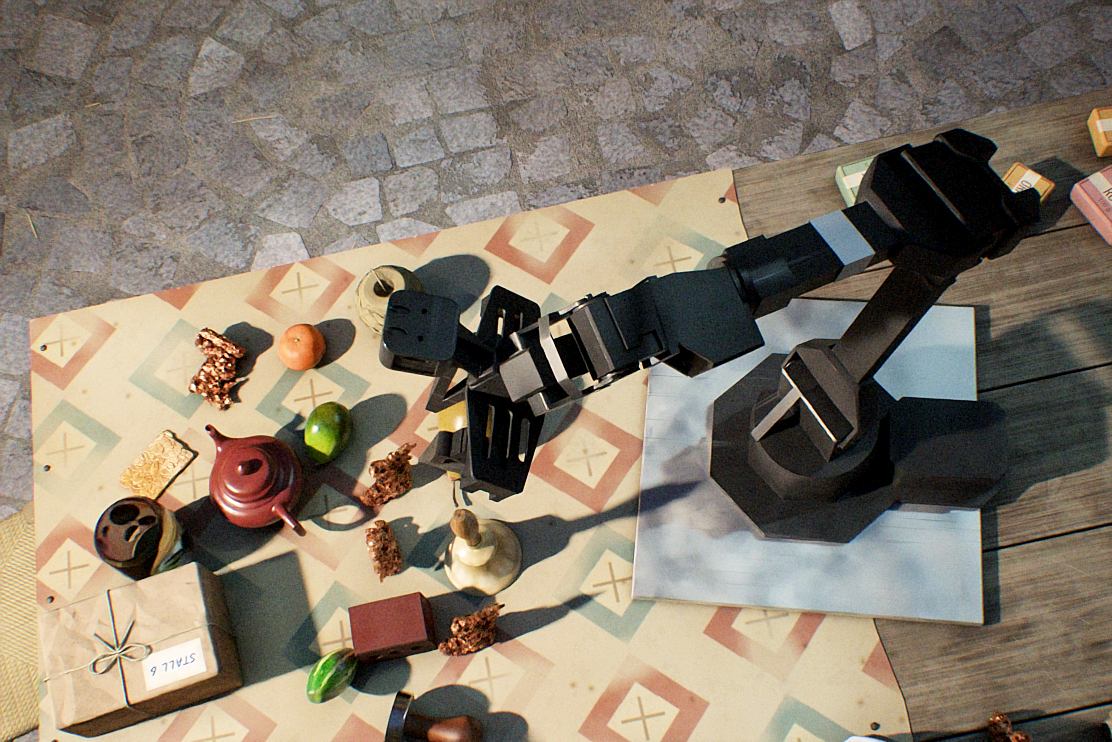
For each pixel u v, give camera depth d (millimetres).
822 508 1245
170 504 1332
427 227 2351
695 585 1236
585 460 1309
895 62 2401
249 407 1369
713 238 1399
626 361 756
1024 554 1229
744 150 2354
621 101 2421
